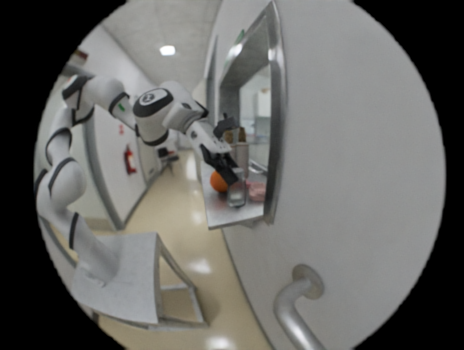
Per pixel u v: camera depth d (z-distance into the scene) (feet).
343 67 0.193
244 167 1.537
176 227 4.460
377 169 0.193
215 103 2.679
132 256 0.873
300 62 0.351
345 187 0.311
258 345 0.735
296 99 0.458
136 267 0.764
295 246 0.577
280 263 0.725
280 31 0.333
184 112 0.721
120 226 3.443
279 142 0.627
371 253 0.175
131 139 5.202
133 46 1.946
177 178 9.574
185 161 15.077
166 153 10.498
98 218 2.714
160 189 7.593
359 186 0.258
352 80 0.189
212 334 1.019
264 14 0.329
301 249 0.528
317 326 0.227
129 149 5.032
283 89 0.500
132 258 0.848
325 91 0.306
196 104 0.852
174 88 0.786
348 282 0.219
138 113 0.615
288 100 0.509
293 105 0.487
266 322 0.971
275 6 0.215
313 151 0.436
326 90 0.300
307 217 0.497
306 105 0.415
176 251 3.346
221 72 1.792
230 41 1.096
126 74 3.073
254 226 1.165
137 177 5.921
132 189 5.163
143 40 1.936
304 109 0.432
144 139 0.912
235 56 1.006
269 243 0.881
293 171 0.574
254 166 1.982
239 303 1.922
